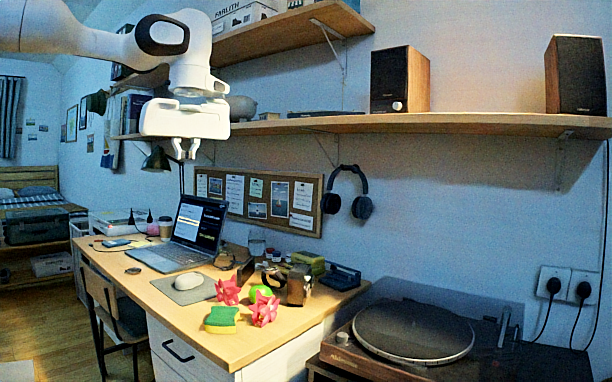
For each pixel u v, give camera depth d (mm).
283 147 1266
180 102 1722
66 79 3674
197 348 620
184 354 702
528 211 757
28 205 2850
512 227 784
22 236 1881
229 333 664
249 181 1375
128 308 1231
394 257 1005
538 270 740
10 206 2696
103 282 1016
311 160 1187
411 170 960
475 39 811
